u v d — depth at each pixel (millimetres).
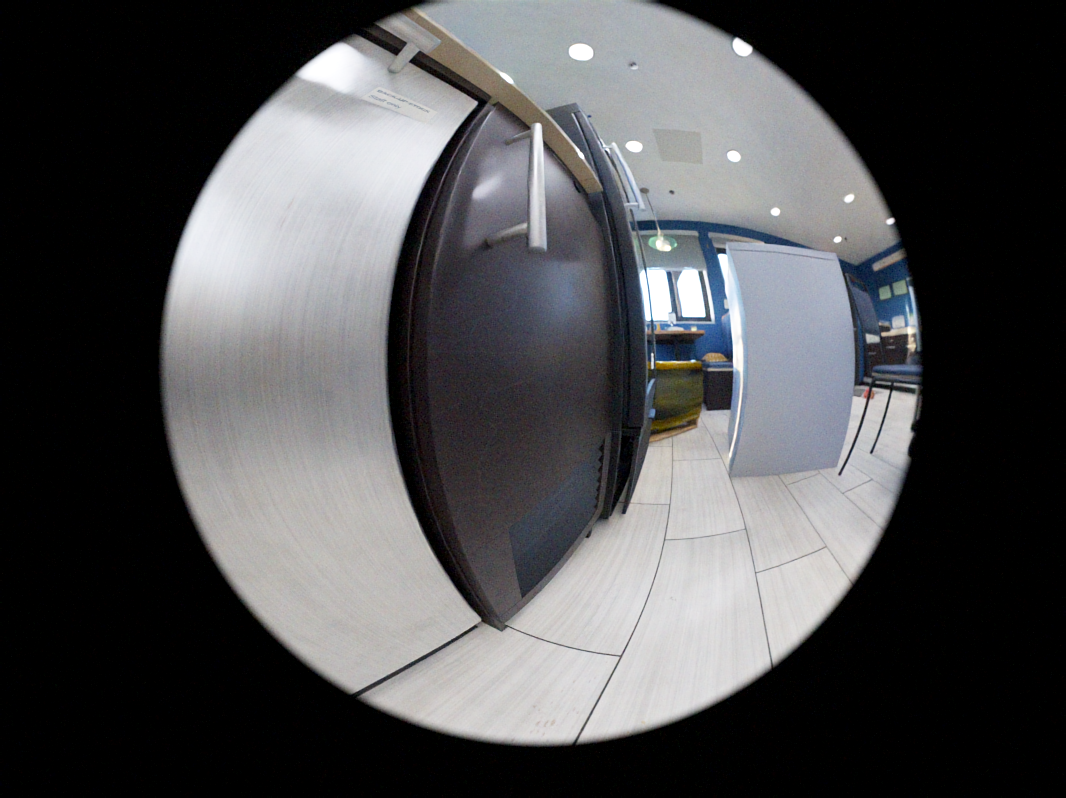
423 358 112
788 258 291
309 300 56
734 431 738
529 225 124
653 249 2445
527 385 190
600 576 299
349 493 70
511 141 140
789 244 999
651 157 1141
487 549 133
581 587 269
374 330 100
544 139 256
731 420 935
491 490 147
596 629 123
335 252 65
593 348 341
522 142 169
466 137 115
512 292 172
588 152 476
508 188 159
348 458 77
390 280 106
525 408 187
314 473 51
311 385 61
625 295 481
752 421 514
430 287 110
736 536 229
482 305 145
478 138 109
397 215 97
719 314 2089
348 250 73
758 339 502
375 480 90
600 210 487
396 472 106
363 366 94
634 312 471
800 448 272
